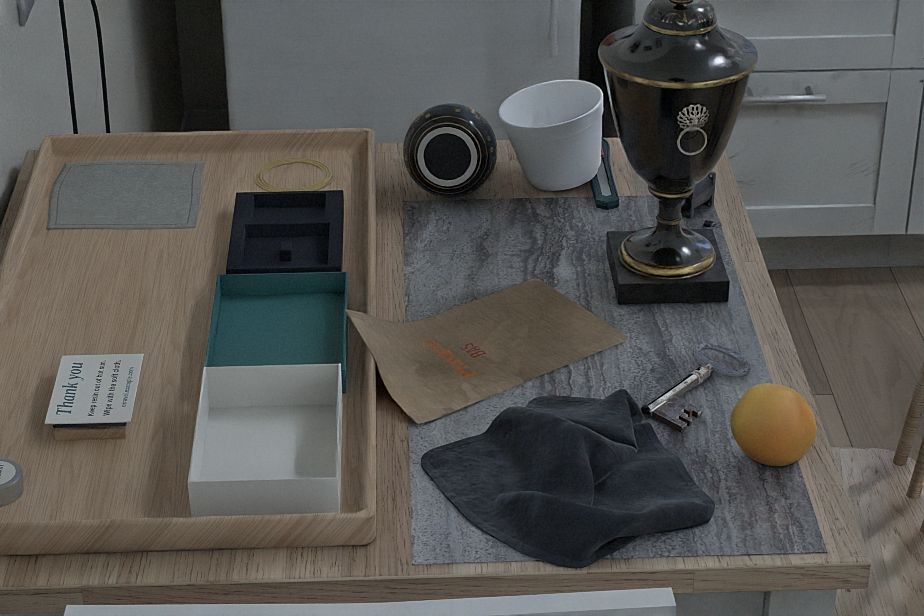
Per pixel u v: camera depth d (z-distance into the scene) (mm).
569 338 1746
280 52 2991
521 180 2023
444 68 3016
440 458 1584
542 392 1672
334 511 1498
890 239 3341
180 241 1895
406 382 1673
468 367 1705
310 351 1715
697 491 1537
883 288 3304
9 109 2054
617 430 1580
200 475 1554
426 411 1643
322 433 1604
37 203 1961
